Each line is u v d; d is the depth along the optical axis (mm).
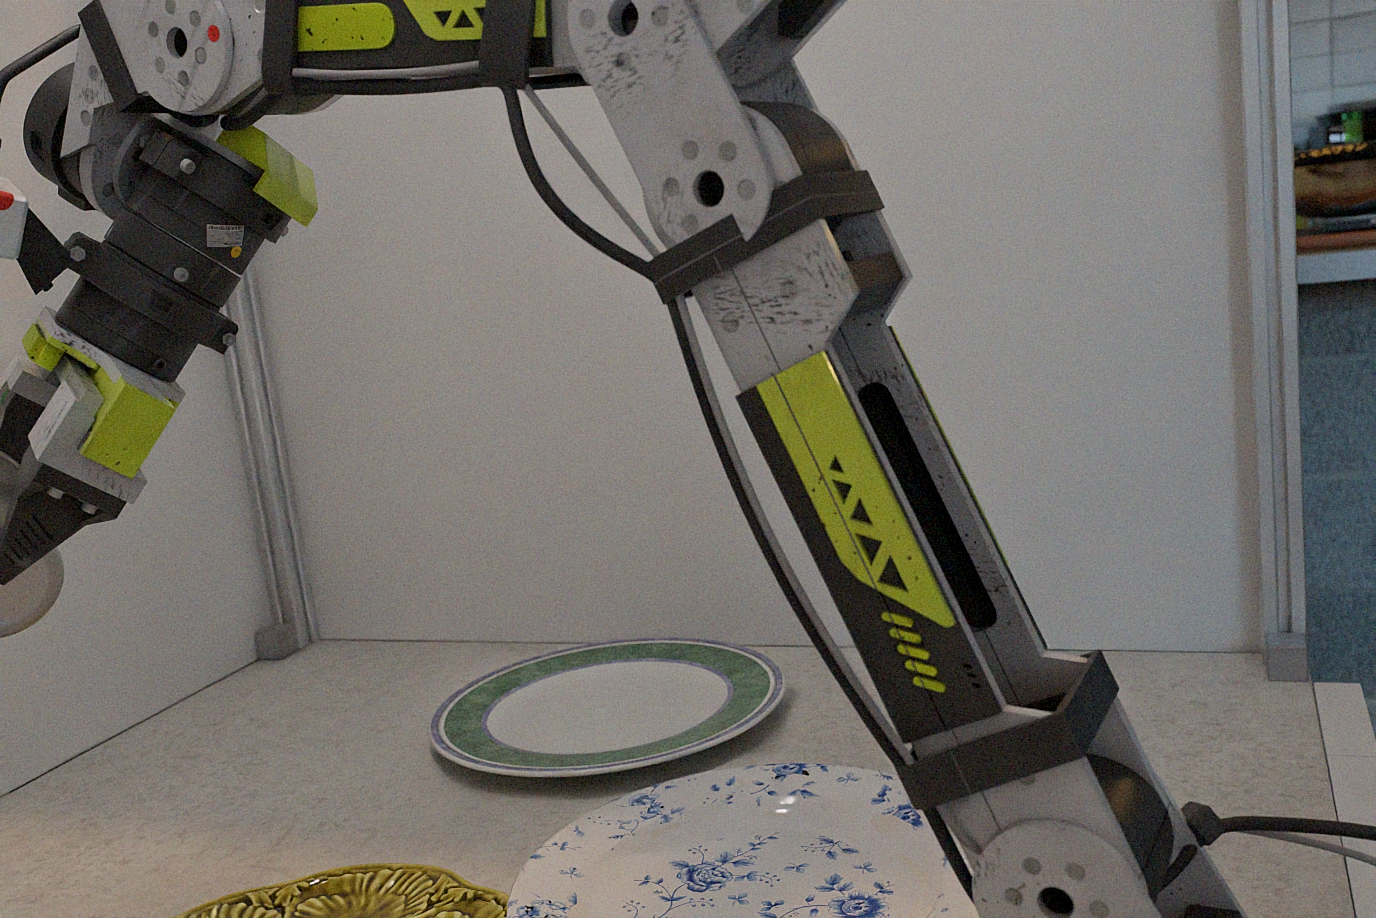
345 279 1207
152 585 1146
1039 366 1002
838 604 452
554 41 459
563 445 1163
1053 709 478
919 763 444
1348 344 2179
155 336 570
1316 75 3999
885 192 1015
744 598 1133
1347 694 905
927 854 722
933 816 453
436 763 964
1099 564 1018
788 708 989
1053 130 962
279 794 941
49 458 513
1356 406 2195
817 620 446
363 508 1255
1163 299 960
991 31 963
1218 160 927
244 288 1225
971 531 482
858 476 436
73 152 579
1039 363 1001
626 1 444
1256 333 915
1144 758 473
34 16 1054
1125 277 966
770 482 1101
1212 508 979
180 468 1182
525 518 1194
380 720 1065
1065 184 967
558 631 1207
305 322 1233
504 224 1137
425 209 1162
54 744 1045
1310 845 477
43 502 538
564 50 457
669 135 441
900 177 1009
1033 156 971
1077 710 436
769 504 1105
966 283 1008
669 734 942
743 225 436
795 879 724
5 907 818
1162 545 998
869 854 743
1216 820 476
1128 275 965
